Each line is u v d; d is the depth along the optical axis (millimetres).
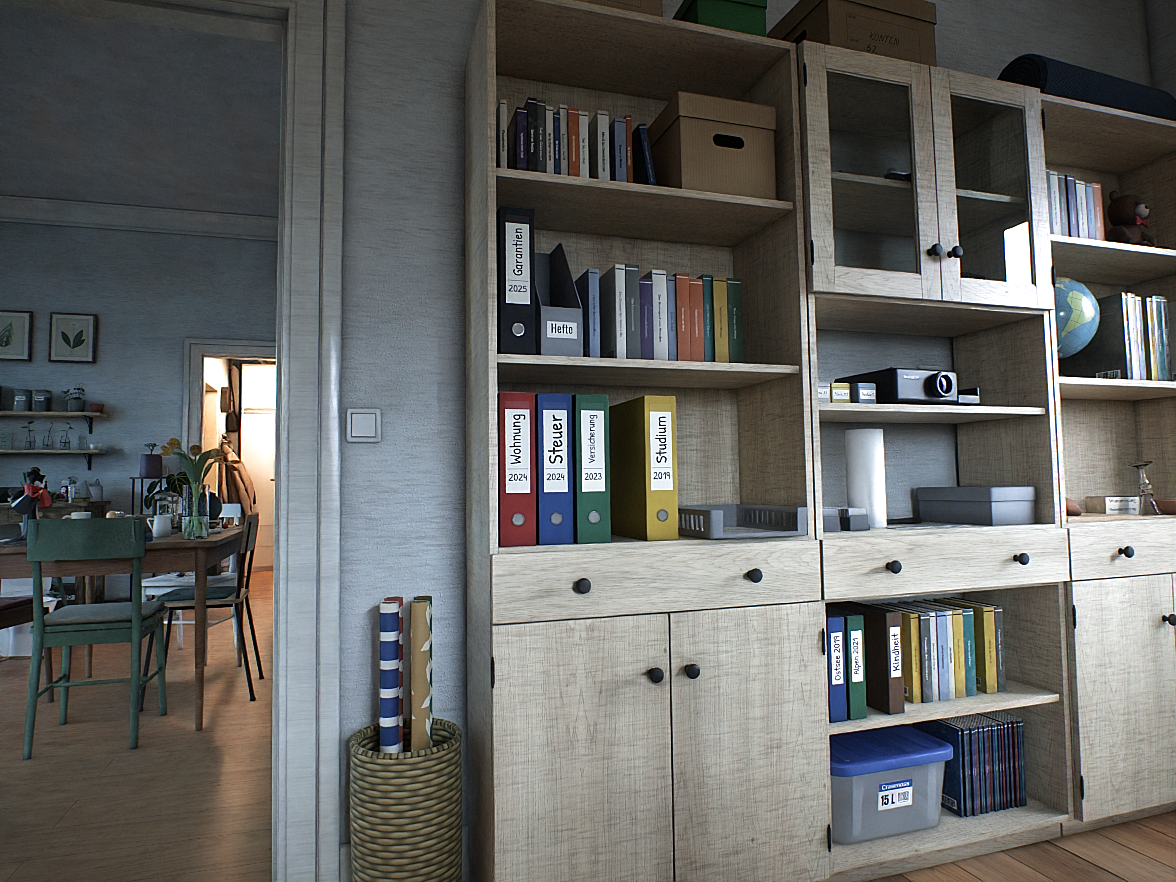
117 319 6061
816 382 1722
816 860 1617
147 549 2847
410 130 1812
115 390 6022
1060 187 2115
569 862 1451
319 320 1703
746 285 1961
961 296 1846
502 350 1521
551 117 1652
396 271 1779
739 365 1677
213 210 6147
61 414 5722
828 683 1717
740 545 1612
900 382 1850
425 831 1450
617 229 1874
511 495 1503
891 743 1867
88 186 5599
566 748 1465
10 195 5729
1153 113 2239
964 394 1990
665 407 1619
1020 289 1908
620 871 1481
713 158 1709
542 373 1670
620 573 1524
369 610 1708
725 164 1718
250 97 4365
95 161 5172
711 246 2016
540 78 1881
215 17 1735
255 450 8324
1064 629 1903
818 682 1648
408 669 1726
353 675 1688
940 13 2357
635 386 1920
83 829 2024
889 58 1829
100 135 4790
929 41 1943
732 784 1568
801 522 1658
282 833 1609
